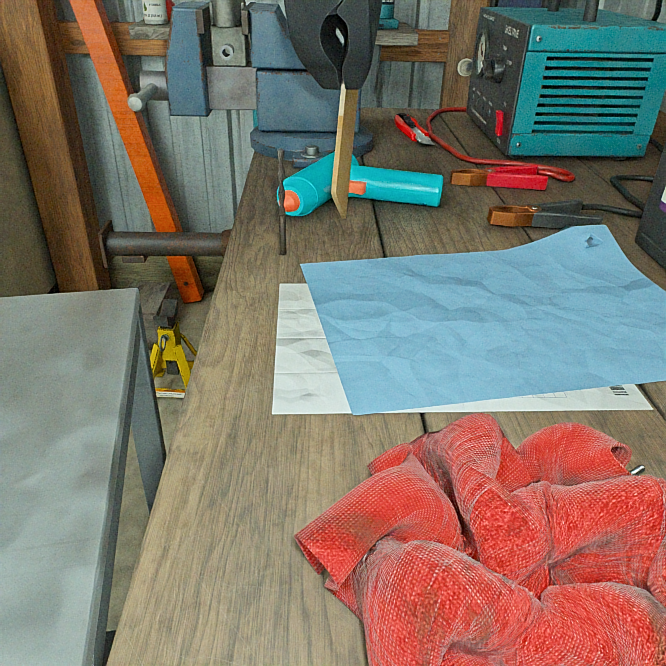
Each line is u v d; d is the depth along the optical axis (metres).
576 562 0.261
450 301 0.487
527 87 0.767
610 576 0.262
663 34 0.739
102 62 1.811
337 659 0.242
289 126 0.813
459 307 0.480
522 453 0.297
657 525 0.239
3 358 0.541
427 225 0.624
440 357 0.421
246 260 0.545
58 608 0.341
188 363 1.845
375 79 1.899
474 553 0.273
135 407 0.704
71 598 0.346
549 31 0.733
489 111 0.882
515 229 0.620
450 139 0.907
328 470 0.329
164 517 0.300
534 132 0.802
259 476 0.324
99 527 0.388
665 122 0.917
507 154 0.812
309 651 0.245
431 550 0.219
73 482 0.419
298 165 0.768
